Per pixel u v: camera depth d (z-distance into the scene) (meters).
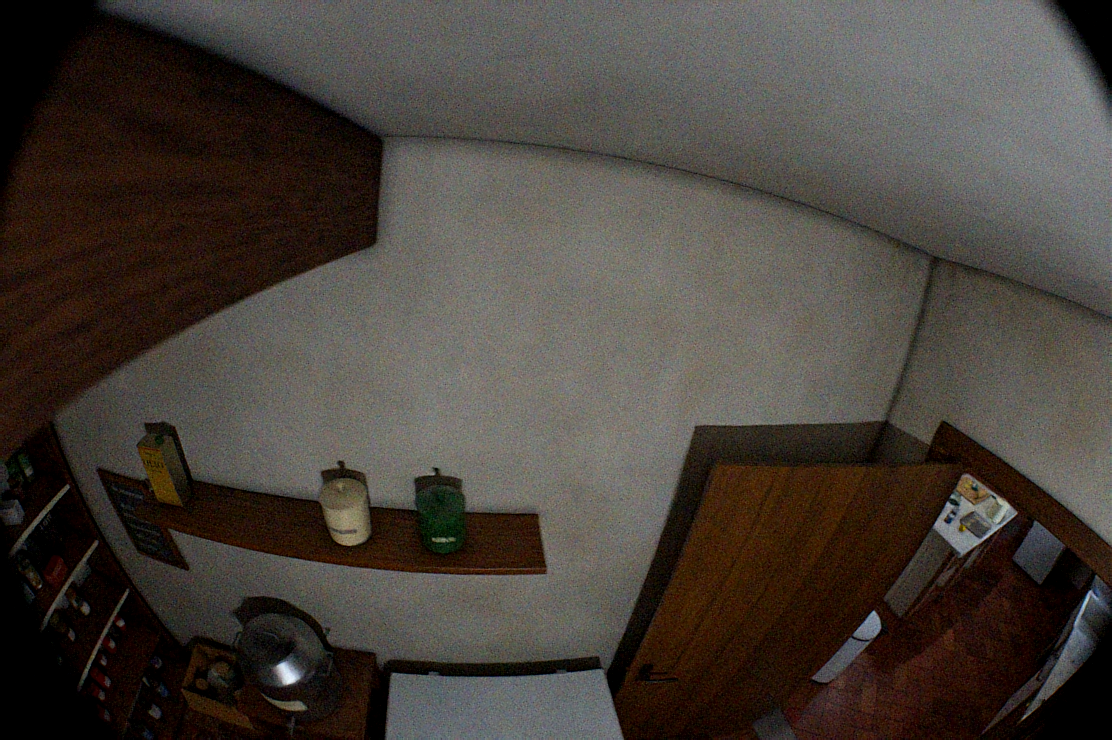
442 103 0.472
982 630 1.866
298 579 1.119
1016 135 0.144
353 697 1.093
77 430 0.734
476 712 1.142
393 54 0.282
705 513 0.972
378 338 0.892
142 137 0.139
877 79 0.186
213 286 0.266
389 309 0.874
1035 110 0.103
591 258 0.919
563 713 1.190
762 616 1.166
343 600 1.185
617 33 0.233
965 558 2.244
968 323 0.979
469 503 1.105
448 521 0.906
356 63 0.294
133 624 0.980
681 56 0.255
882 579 1.155
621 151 0.754
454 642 1.360
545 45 0.269
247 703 0.860
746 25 0.182
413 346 0.915
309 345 0.862
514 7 0.203
